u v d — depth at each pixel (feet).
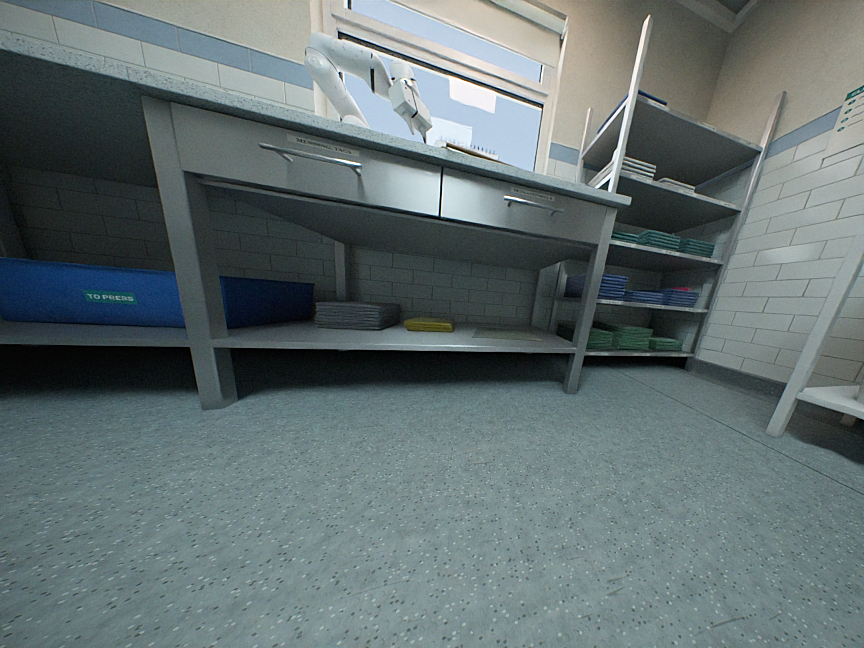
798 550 1.011
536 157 3.887
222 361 1.667
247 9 2.483
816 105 2.840
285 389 2.093
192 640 0.621
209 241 1.513
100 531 0.857
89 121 1.504
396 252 3.456
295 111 1.332
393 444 1.475
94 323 1.702
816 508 1.251
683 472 1.446
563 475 1.334
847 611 0.808
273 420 1.619
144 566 0.767
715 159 3.472
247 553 0.827
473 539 0.941
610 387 2.876
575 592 0.796
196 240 1.441
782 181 3.090
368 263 3.395
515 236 2.005
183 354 2.754
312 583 0.760
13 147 1.950
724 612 0.776
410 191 1.647
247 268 3.046
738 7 3.758
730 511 1.184
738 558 0.955
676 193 3.069
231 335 1.742
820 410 2.577
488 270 3.889
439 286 3.750
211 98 1.234
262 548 0.847
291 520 0.954
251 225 2.942
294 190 1.483
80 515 0.905
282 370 2.525
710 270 3.909
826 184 2.697
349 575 0.790
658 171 3.889
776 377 2.966
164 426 1.460
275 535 0.893
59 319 1.652
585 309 2.314
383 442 1.486
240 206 2.869
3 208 2.322
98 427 1.401
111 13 2.264
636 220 4.110
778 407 1.967
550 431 1.778
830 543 1.056
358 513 1.008
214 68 2.527
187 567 0.774
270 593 0.727
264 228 2.983
